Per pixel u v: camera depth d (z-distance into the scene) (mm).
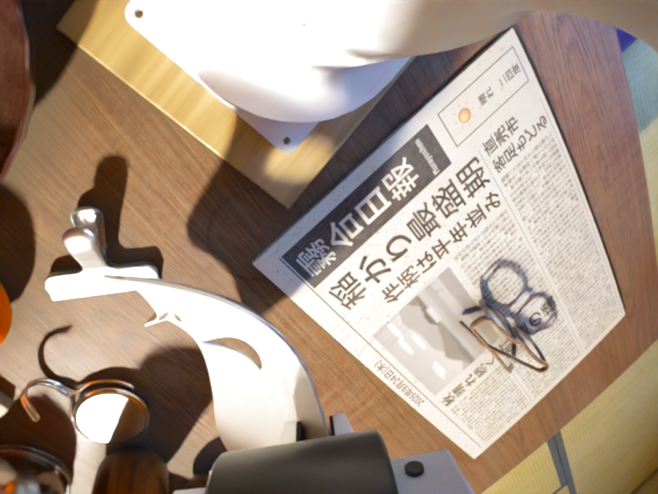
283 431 181
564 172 342
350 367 352
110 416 283
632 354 512
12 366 259
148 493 268
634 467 1572
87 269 243
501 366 409
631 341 497
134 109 230
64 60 209
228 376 260
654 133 834
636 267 440
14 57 183
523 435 489
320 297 310
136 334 280
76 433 293
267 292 301
